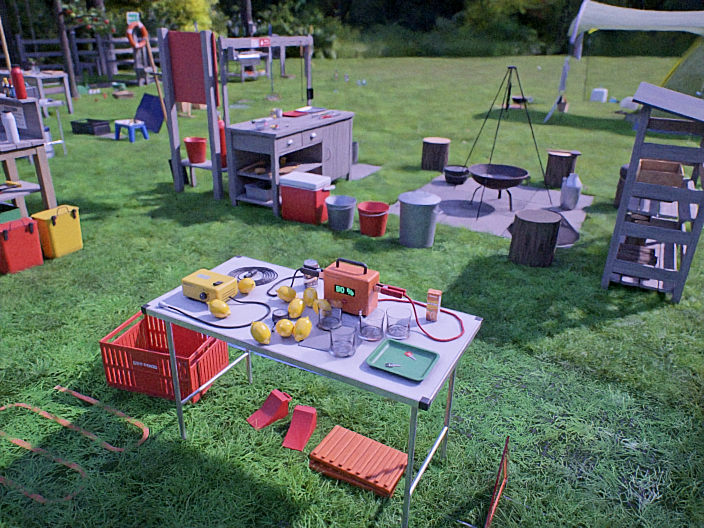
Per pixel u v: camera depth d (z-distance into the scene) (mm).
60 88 13760
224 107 5052
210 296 2135
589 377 2932
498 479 1955
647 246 4495
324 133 5652
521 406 2727
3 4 13705
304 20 24792
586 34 32656
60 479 2243
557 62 26253
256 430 2518
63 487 2206
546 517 2104
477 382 2911
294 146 5215
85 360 2953
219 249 4446
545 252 4237
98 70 16147
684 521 2111
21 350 3069
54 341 3131
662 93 4025
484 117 10699
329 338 1963
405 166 6988
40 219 4097
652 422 2630
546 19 33908
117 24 20061
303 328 1921
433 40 29475
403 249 4539
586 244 4765
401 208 4550
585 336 3364
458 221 5239
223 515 2080
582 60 27962
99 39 16099
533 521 2064
